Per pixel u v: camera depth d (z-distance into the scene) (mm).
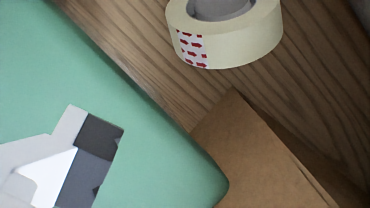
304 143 377
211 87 322
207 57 249
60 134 117
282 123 362
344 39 344
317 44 337
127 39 283
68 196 122
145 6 276
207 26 245
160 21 285
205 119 330
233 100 321
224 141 313
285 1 309
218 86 323
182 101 319
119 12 272
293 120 365
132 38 283
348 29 341
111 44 280
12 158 102
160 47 293
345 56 353
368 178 441
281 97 349
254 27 240
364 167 430
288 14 315
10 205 82
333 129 388
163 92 310
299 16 319
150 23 283
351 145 407
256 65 326
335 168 412
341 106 378
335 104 374
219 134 317
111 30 276
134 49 287
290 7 313
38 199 115
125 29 279
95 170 118
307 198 262
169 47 295
